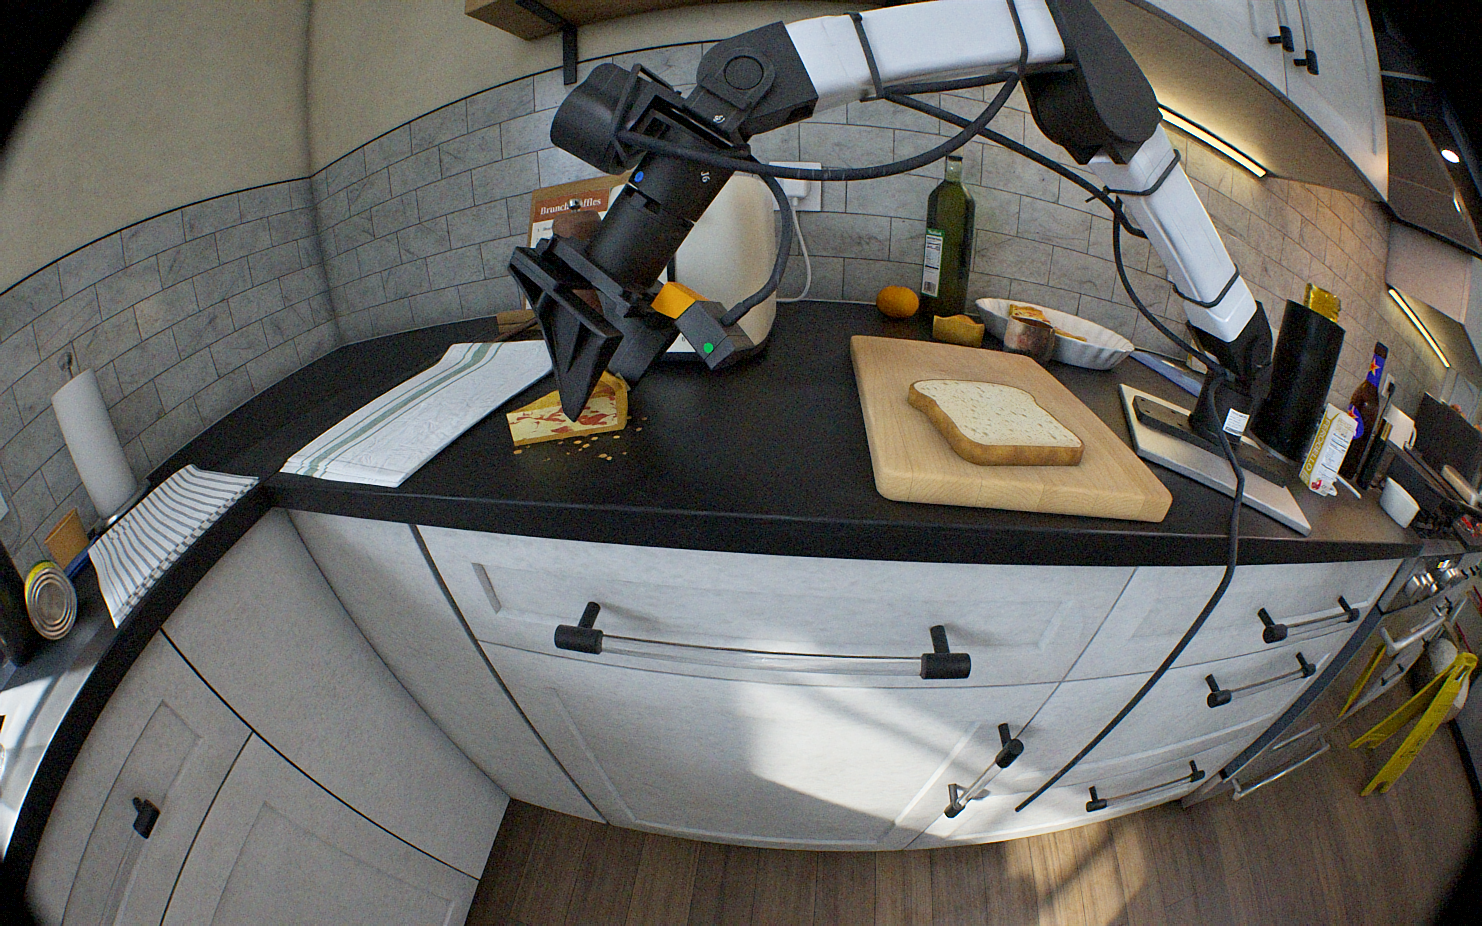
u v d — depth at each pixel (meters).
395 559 0.366
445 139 0.604
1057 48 0.148
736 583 0.317
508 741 0.578
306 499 0.306
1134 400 0.373
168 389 0.405
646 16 0.480
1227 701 0.305
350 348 0.826
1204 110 0.299
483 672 0.458
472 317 0.830
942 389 0.319
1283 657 0.318
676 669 0.388
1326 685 0.328
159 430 0.397
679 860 0.796
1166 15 0.150
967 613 0.320
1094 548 0.237
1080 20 0.123
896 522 0.246
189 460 0.397
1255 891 0.361
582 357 0.292
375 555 0.369
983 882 0.688
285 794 0.296
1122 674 0.343
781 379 0.424
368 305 0.819
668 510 0.260
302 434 0.402
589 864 0.774
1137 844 0.642
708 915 0.694
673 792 0.604
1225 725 0.432
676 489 0.275
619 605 0.358
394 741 0.509
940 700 0.379
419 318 0.836
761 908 0.706
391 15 0.408
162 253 0.305
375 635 0.471
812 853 0.802
